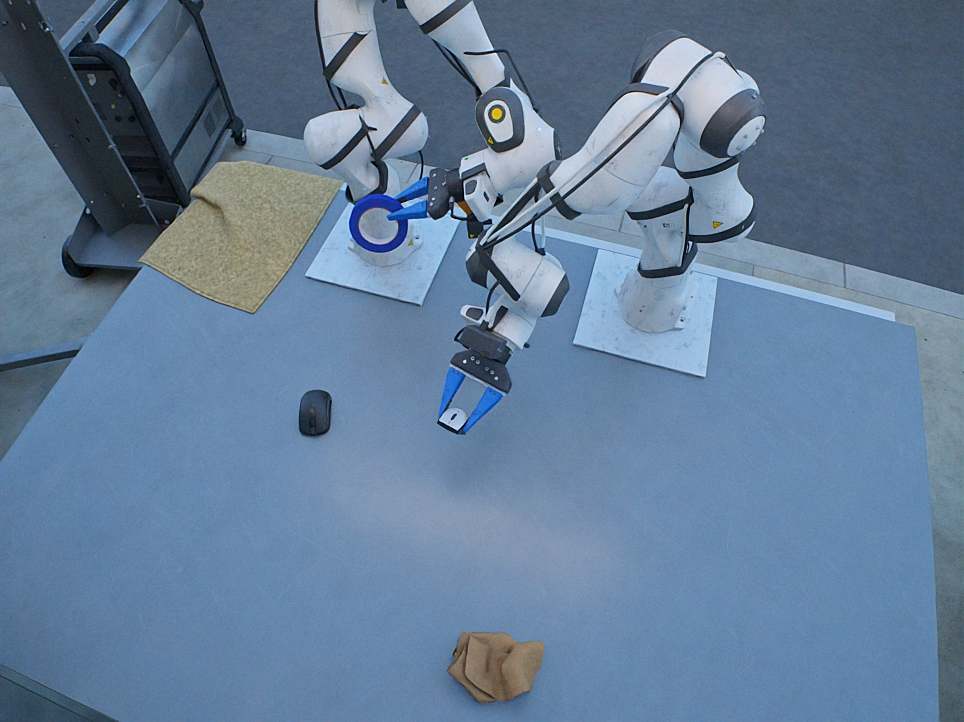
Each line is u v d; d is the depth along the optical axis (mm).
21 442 1245
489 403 1106
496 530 1175
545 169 908
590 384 1353
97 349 1375
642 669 1045
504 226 984
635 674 1040
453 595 1108
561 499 1210
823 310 1479
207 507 1184
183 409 1298
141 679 1012
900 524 1189
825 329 1448
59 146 2100
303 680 1023
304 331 1413
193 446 1252
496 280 1030
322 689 1017
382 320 1434
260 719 988
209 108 2646
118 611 1071
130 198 2387
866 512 1203
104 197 2354
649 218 1170
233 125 2860
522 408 1317
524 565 1140
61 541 1136
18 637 1037
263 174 1692
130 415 1287
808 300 1495
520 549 1156
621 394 1341
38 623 1052
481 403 1109
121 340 1390
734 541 1169
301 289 1479
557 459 1256
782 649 1063
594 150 862
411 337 1410
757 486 1231
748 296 1497
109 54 1981
